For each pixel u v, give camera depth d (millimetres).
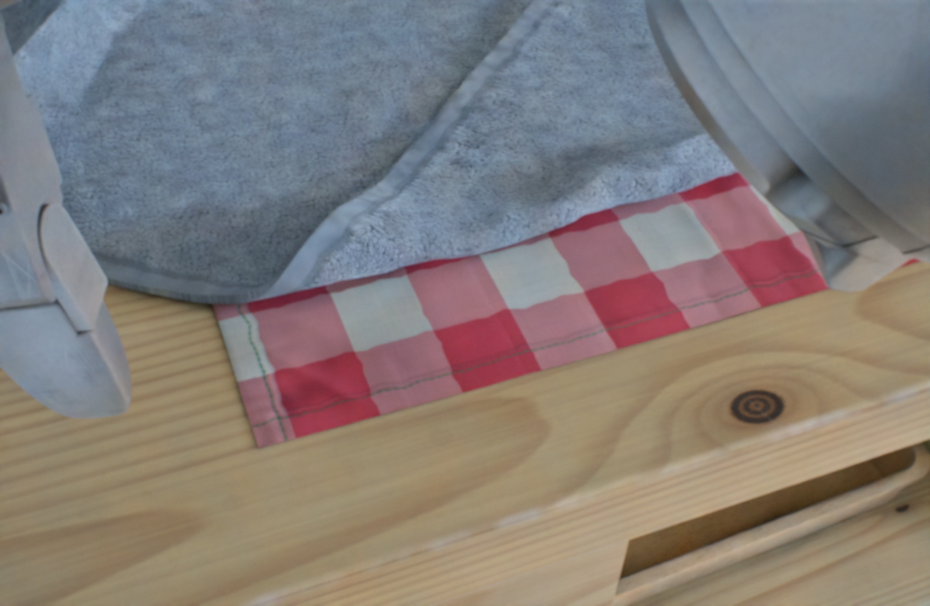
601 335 468
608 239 504
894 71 139
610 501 425
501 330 466
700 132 525
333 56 575
